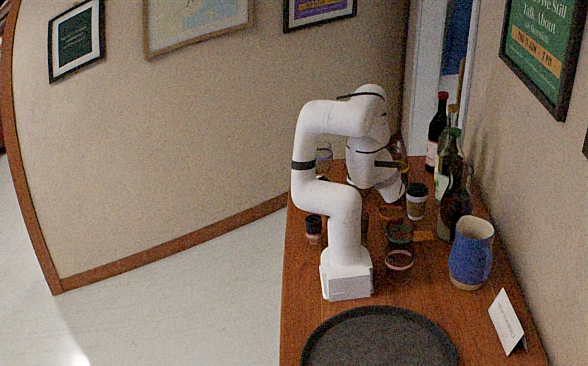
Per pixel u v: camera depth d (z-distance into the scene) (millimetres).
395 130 3514
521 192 1367
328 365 1190
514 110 1333
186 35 1831
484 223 1320
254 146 2580
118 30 1569
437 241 1515
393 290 1369
